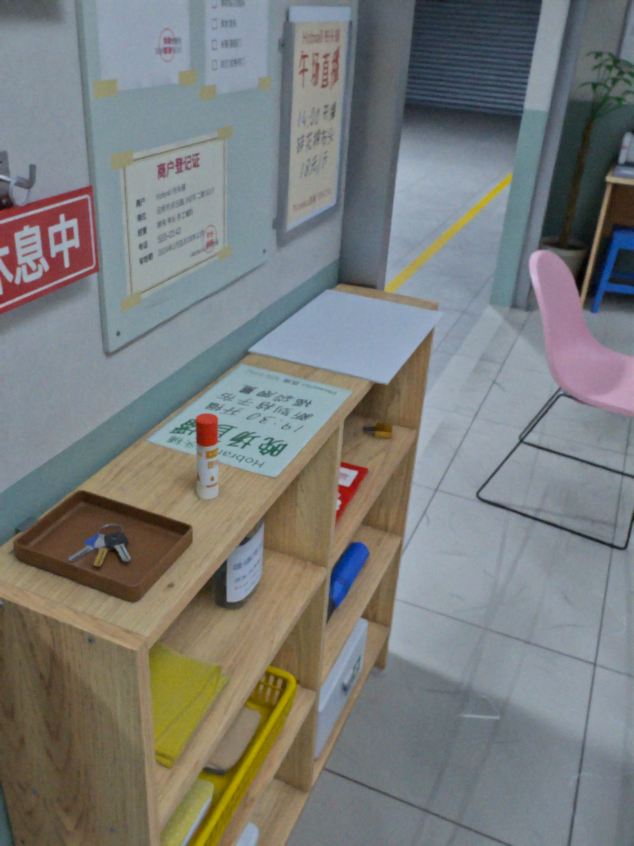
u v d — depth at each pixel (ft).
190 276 3.388
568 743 6.031
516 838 5.322
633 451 10.063
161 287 3.190
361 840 5.243
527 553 8.073
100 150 2.635
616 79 13.268
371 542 5.792
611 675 6.670
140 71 2.729
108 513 2.820
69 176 2.568
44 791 2.878
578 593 7.574
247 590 3.751
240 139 3.503
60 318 2.699
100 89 2.559
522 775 5.757
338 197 4.775
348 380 3.928
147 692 2.411
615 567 7.958
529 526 8.491
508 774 5.758
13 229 2.285
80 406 2.928
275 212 4.096
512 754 5.912
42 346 2.648
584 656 6.846
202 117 3.170
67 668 2.460
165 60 2.847
